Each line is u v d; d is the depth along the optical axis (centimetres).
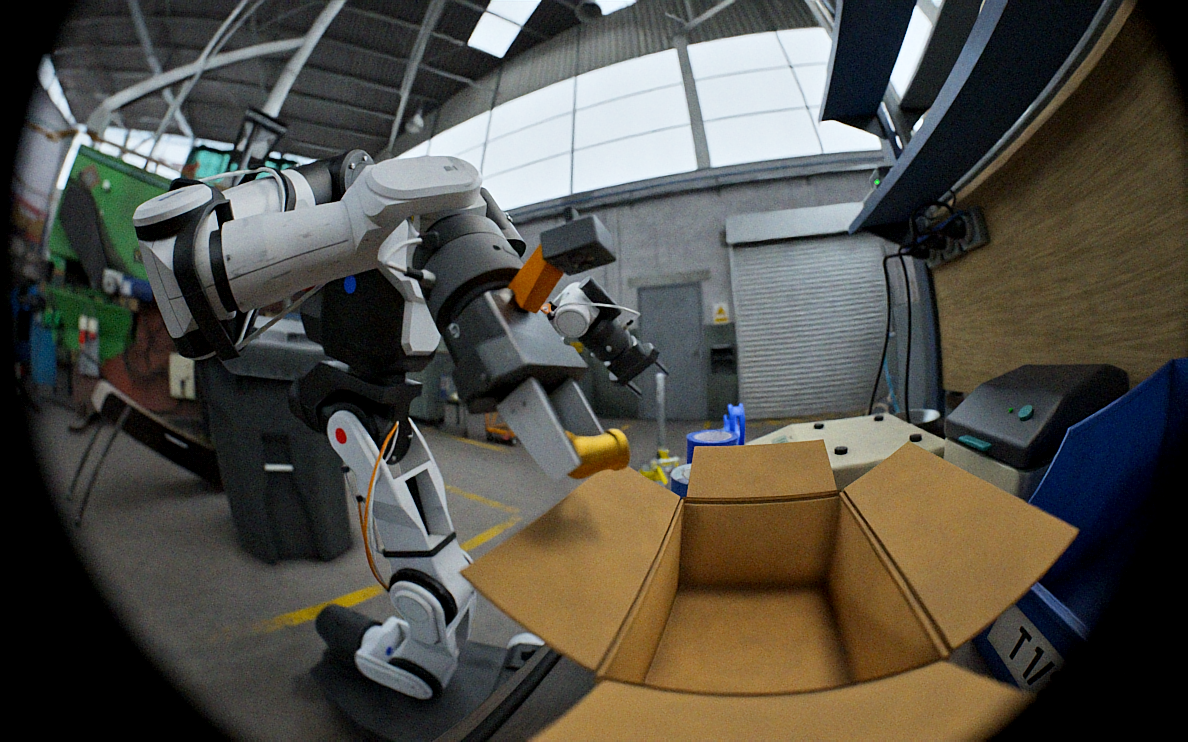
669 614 19.7
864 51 56.8
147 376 85.2
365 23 589.1
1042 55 11.0
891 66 58.4
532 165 701.7
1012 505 6.0
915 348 111.3
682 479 48.8
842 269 417.1
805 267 440.4
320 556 82.0
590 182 632.2
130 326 75.6
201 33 300.1
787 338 430.3
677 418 470.3
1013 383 20.6
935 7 212.5
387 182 22.2
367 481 39.5
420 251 24.1
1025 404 15.8
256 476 70.6
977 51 16.7
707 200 522.6
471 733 5.7
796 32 525.4
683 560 25.3
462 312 20.9
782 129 506.4
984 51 16.7
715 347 442.4
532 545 14.8
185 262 10.2
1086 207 12.8
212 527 52.8
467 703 29.6
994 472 15.8
